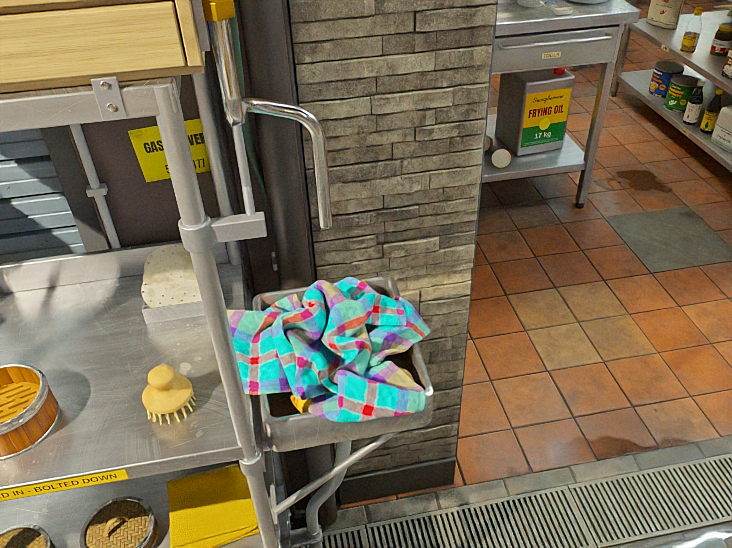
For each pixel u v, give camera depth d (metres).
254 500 1.006
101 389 1.011
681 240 2.818
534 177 3.265
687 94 3.387
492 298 2.561
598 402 2.143
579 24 2.423
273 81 1.008
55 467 0.902
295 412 1.039
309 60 1.074
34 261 1.173
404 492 1.898
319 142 0.840
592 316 2.463
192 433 0.941
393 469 1.828
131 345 1.085
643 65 4.333
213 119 1.064
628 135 3.576
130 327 1.119
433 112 1.175
